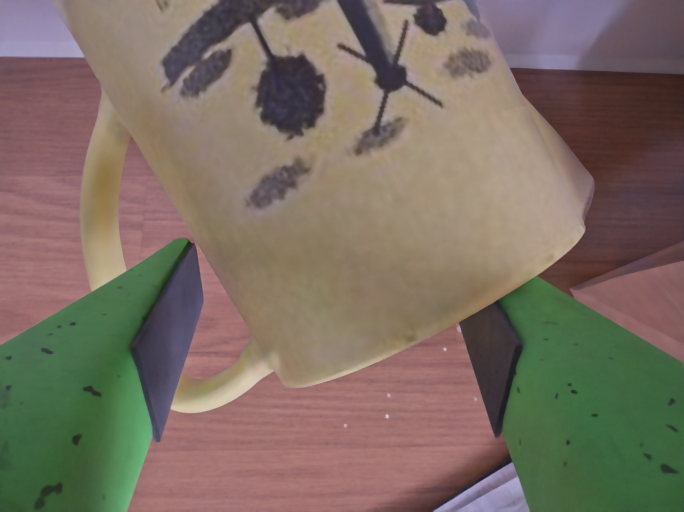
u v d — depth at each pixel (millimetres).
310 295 97
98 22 104
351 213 92
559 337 82
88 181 130
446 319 92
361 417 225
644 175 264
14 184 241
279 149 93
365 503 217
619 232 255
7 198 240
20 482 56
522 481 82
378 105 91
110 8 100
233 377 127
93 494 67
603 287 222
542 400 75
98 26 105
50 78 256
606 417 66
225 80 93
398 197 91
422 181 91
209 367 227
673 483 57
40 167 244
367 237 92
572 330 84
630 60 276
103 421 70
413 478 221
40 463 59
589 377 73
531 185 100
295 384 112
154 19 95
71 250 235
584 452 64
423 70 93
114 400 74
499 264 93
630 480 58
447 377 232
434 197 91
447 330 237
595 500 60
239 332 231
